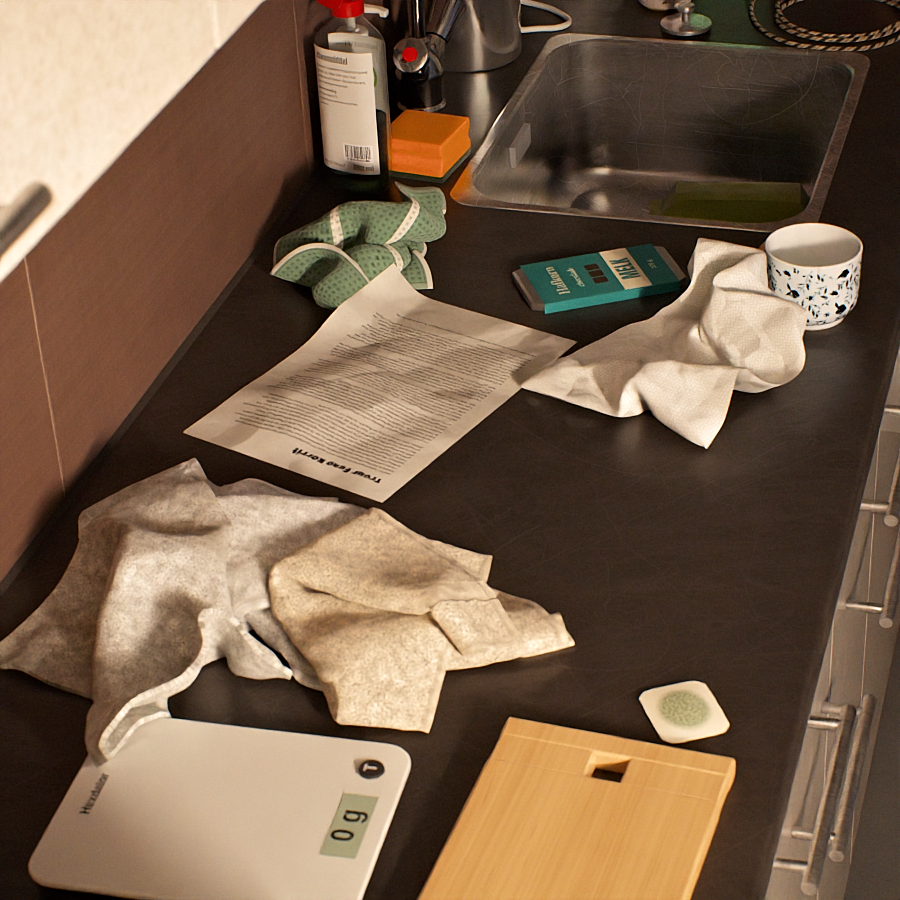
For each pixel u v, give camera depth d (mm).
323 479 1834
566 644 1632
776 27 2586
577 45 2577
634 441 1861
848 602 2032
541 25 2626
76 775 1540
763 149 2588
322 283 2055
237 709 1591
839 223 2170
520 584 1700
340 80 2207
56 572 1743
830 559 1708
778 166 2593
